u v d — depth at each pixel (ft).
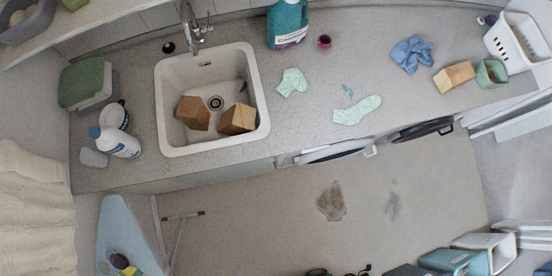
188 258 5.198
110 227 2.646
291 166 5.801
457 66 2.952
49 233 1.746
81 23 1.678
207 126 3.652
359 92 3.096
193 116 3.053
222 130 3.404
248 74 3.399
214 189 5.623
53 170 2.024
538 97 3.512
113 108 2.803
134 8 1.722
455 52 3.362
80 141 2.838
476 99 3.158
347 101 3.059
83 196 2.932
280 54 3.200
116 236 2.623
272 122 2.964
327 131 2.954
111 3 1.728
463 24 3.554
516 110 4.496
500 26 2.948
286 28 2.757
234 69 3.654
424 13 3.538
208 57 3.225
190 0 2.777
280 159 3.673
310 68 3.159
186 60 3.159
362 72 3.172
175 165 2.807
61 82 2.489
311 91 3.078
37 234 1.585
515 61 2.879
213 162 2.829
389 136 4.583
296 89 3.079
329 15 3.402
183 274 5.094
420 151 5.965
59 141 2.635
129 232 2.646
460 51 3.377
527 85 3.321
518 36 3.415
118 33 2.905
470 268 4.202
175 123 3.314
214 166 2.818
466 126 6.196
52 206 1.901
